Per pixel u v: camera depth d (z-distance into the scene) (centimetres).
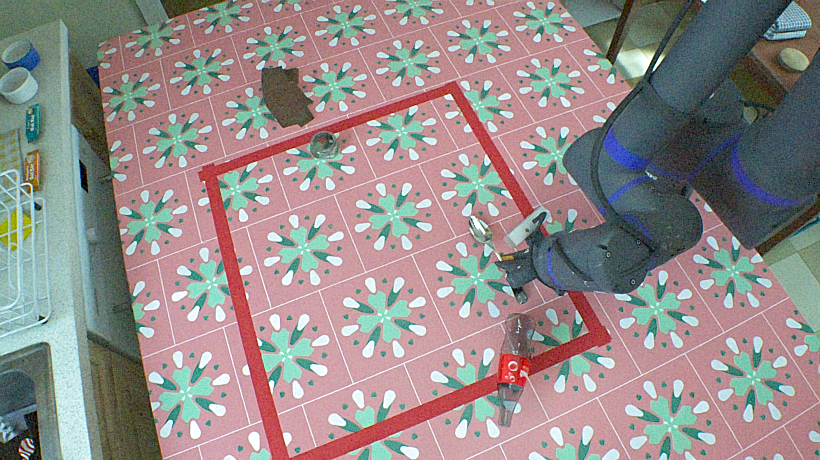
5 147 118.1
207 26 145.9
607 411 95.5
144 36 145.1
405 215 115.8
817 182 77.8
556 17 144.4
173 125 129.2
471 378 99.1
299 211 116.8
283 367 100.8
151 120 130.2
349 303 106.6
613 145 80.4
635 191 80.6
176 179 121.6
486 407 96.6
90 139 143.7
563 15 144.8
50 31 137.3
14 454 95.9
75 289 102.3
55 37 135.9
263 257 111.8
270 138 126.4
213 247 113.1
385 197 118.0
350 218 115.7
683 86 68.7
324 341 103.0
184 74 137.3
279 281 109.1
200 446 94.0
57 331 96.8
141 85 136.1
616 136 79.6
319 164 122.5
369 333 103.6
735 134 90.4
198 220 116.3
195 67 138.4
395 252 111.7
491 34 141.4
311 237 113.7
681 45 67.4
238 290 108.3
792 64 145.3
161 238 114.4
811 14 158.1
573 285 79.9
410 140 125.2
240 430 95.4
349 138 125.8
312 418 96.2
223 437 94.8
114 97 134.4
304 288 108.3
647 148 77.3
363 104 130.7
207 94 133.7
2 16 172.1
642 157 78.8
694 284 106.7
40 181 112.7
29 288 101.1
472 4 147.3
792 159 74.5
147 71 138.4
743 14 59.5
